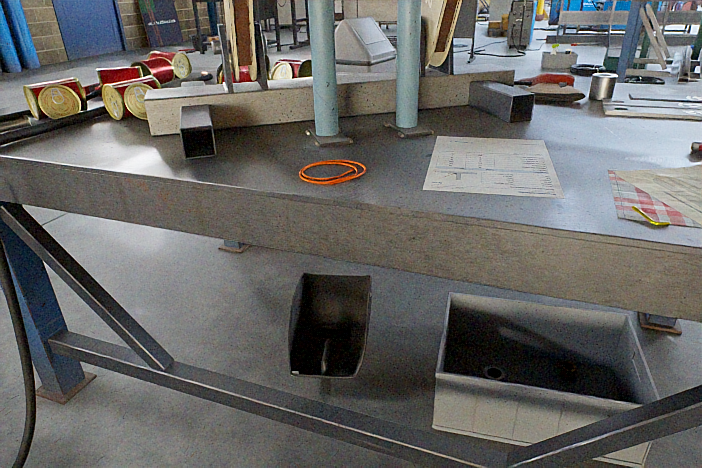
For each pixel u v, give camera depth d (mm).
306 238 845
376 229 786
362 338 1553
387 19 8296
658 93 1338
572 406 1140
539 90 1313
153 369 1222
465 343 1565
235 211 876
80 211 1028
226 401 1165
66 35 7948
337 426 1059
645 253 652
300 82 1173
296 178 825
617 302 695
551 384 1414
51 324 1343
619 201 709
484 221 671
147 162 919
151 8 9196
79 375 1456
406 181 801
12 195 1087
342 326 1641
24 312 1289
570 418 1157
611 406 1107
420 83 1202
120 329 1200
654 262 653
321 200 751
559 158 883
